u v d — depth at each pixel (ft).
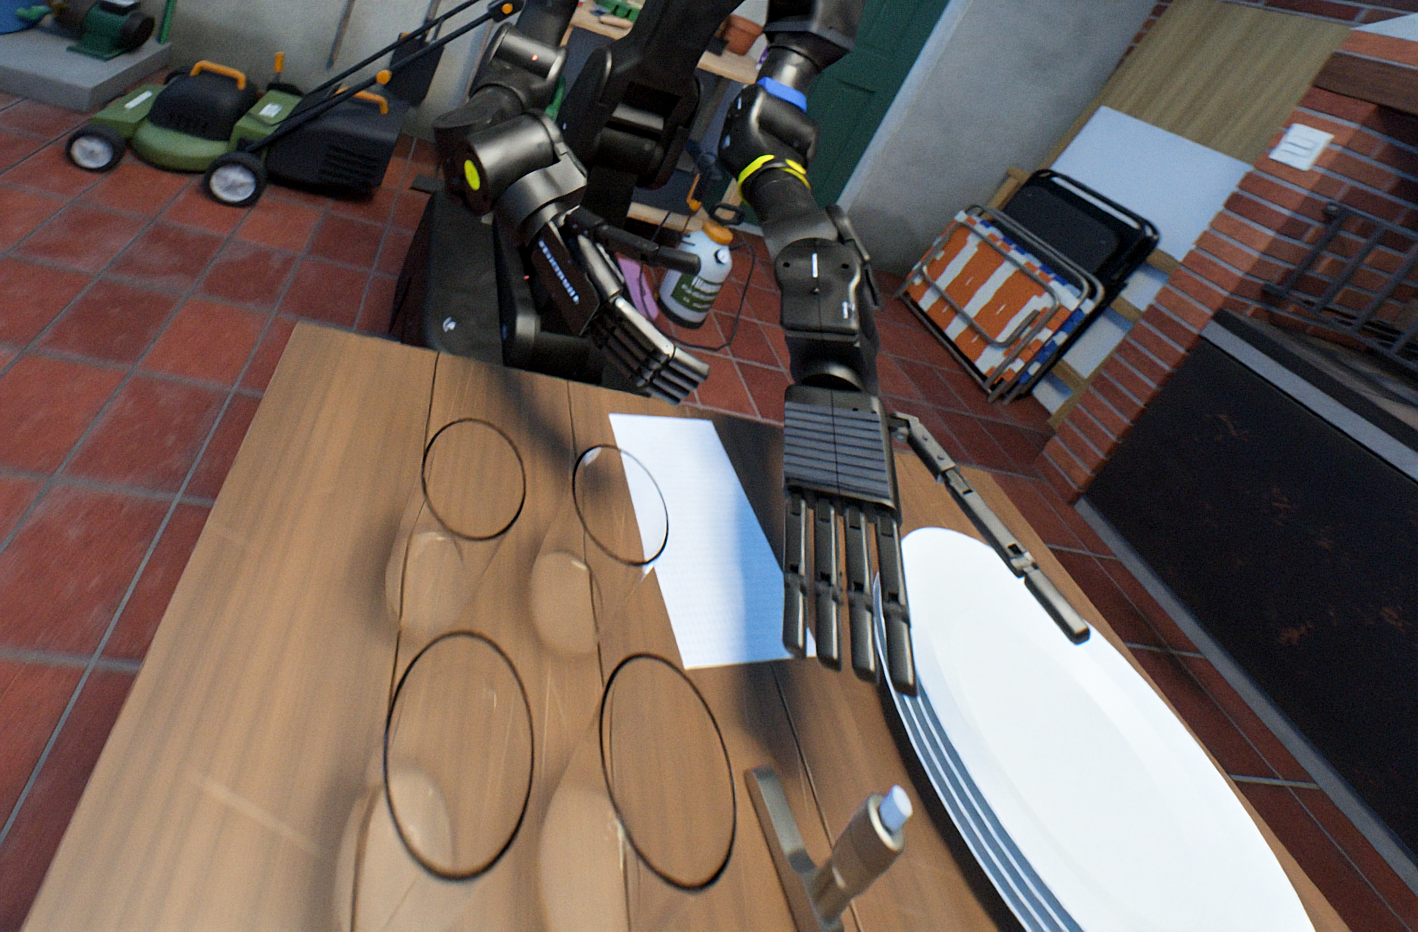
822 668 1.343
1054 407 6.911
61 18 5.923
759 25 7.330
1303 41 6.571
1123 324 6.709
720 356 5.723
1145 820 1.193
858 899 1.018
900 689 1.014
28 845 2.004
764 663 1.309
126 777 0.861
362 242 5.384
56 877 0.769
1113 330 6.763
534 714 1.089
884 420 1.416
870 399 1.459
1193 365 5.049
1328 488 4.185
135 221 4.660
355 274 4.986
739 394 5.325
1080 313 6.531
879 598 1.451
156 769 0.878
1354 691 3.825
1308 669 4.014
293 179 5.538
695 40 3.130
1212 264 5.132
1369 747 3.712
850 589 1.154
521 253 4.649
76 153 4.928
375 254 5.300
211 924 0.778
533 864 0.924
